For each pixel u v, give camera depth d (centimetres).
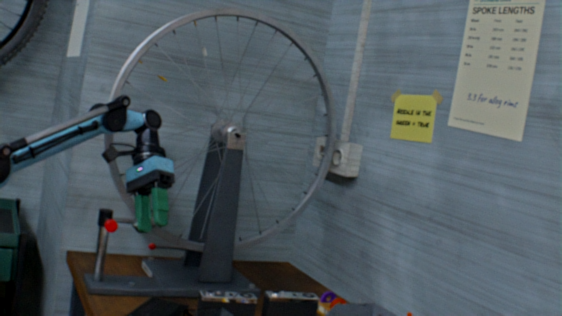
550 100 105.8
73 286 140.3
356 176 153.6
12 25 189.8
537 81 109.1
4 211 183.5
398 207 138.0
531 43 111.6
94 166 147.7
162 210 114.3
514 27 116.0
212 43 161.5
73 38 177.2
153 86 154.3
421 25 141.7
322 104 174.9
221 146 146.3
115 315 109.5
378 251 141.5
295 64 173.9
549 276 99.0
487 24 122.6
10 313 192.6
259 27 167.9
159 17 154.0
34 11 182.6
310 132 177.6
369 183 149.2
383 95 150.3
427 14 140.4
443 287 120.8
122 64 150.0
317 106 177.2
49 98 197.2
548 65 107.4
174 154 158.0
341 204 158.2
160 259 152.5
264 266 164.6
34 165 195.7
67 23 198.8
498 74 117.8
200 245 138.5
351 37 167.3
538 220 103.5
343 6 173.7
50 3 195.6
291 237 176.4
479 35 124.2
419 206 131.9
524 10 114.3
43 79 195.9
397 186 139.7
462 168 122.5
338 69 170.5
